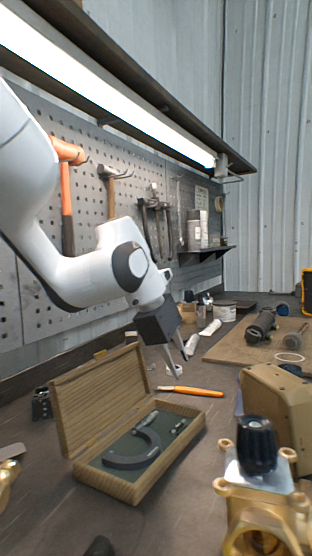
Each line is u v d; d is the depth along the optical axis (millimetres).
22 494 535
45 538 461
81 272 592
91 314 1076
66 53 710
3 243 795
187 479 539
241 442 416
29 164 435
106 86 839
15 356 906
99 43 753
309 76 2241
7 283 805
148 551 432
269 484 400
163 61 1634
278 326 1281
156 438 604
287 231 2383
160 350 731
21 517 495
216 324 1353
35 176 445
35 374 886
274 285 2463
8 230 519
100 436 660
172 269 1620
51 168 461
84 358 1052
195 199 1868
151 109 1013
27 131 431
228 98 2432
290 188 2345
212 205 2137
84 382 617
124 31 1318
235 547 402
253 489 394
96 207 1092
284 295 2132
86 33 722
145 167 1371
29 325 863
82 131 1035
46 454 620
